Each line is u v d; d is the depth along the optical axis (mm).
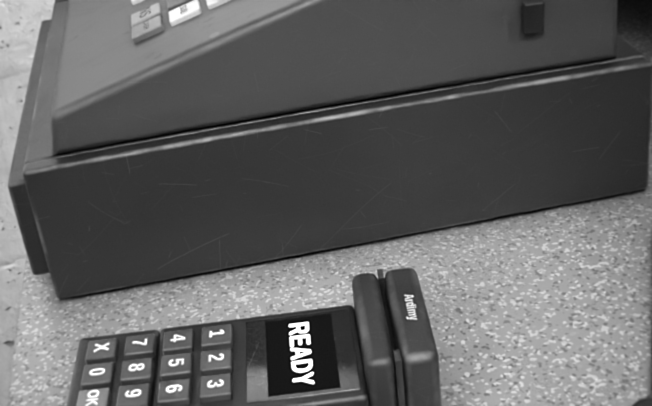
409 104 632
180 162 623
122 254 645
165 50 618
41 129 658
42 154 625
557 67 654
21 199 632
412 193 661
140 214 634
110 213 631
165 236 645
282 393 512
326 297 633
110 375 534
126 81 605
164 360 540
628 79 649
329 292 637
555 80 641
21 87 1017
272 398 510
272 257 665
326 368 525
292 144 630
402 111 632
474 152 655
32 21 988
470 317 600
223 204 641
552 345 569
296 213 653
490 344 577
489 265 643
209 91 615
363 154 642
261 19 603
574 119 656
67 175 614
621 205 686
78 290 652
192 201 636
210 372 531
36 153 628
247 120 634
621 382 536
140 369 534
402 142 642
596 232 662
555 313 594
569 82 643
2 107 1023
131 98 609
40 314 649
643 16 974
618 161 677
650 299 594
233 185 636
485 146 654
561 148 664
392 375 501
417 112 634
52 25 835
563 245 653
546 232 668
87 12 746
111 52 653
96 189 621
